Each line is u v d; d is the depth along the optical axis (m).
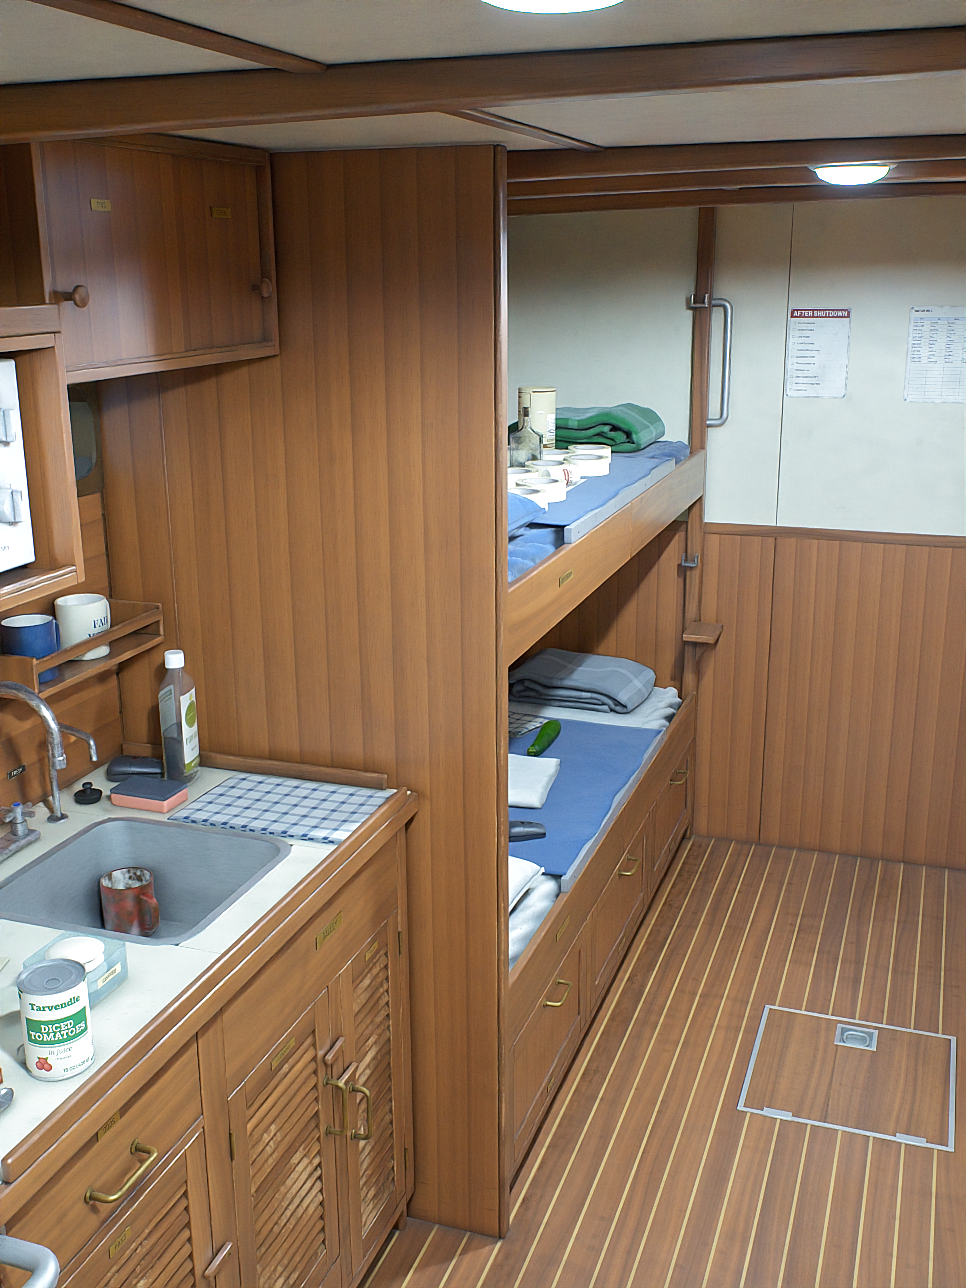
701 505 3.948
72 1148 1.416
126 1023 1.606
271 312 2.136
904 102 1.535
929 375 3.685
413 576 2.217
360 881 2.157
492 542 2.154
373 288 2.108
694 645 4.067
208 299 1.981
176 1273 1.715
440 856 2.343
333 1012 2.099
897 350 3.697
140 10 0.929
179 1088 1.668
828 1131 2.826
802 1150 2.767
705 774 4.216
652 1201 2.621
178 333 1.891
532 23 1.001
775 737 4.107
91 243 1.687
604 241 3.885
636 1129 2.838
